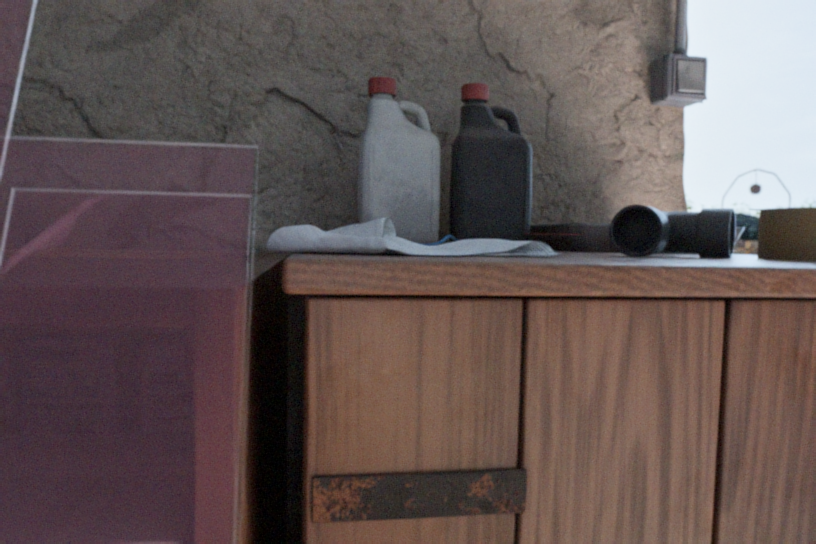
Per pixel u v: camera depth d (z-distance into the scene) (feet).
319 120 3.036
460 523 1.213
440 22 3.108
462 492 1.199
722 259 1.699
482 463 1.212
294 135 3.031
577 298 1.238
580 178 3.241
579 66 3.208
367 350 1.163
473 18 3.128
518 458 1.248
